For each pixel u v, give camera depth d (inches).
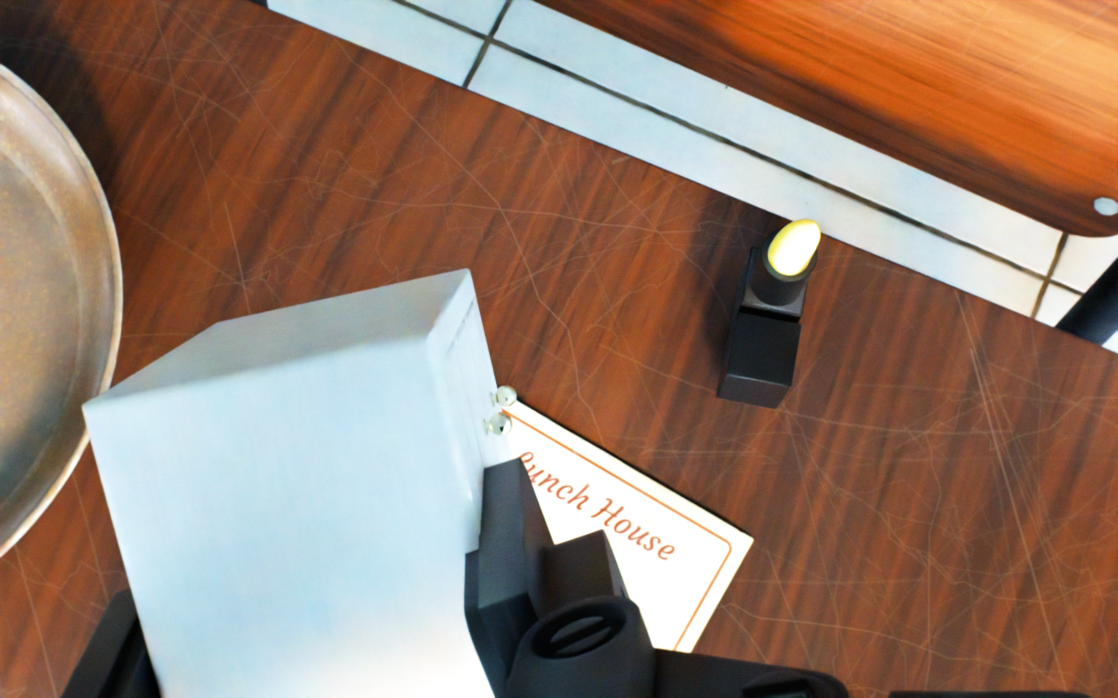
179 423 6.38
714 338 20.12
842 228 51.56
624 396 19.91
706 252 20.40
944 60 21.98
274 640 6.53
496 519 6.59
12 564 19.29
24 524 18.21
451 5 53.34
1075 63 20.86
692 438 19.79
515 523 6.48
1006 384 20.02
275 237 20.37
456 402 6.67
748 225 20.50
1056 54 20.87
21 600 19.18
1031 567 19.45
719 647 19.16
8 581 19.24
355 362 6.36
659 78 52.78
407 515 6.46
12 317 19.83
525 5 53.37
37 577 19.25
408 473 6.43
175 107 20.80
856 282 20.33
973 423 19.89
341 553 6.48
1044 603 19.34
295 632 6.52
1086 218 23.71
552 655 5.69
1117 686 19.10
